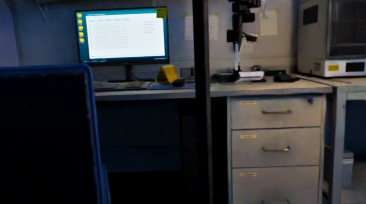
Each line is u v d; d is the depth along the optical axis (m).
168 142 2.061
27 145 0.808
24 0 1.873
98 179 0.916
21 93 0.773
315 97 1.339
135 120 2.037
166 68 1.637
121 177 2.179
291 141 1.376
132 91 1.414
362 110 2.078
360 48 1.727
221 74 1.509
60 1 1.957
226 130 1.401
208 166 0.994
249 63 2.007
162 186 2.186
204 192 1.015
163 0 1.969
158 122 2.037
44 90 0.786
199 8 0.909
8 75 0.761
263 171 1.404
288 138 1.374
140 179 2.179
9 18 1.911
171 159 2.162
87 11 1.832
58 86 0.793
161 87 1.491
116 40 1.860
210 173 1.010
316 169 1.398
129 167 2.177
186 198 2.008
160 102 2.012
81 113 0.825
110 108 2.025
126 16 1.833
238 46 1.437
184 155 1.495
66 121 0.820
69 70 0.817
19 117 0.786
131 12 1.829
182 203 1.944
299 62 1.914
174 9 1.978
